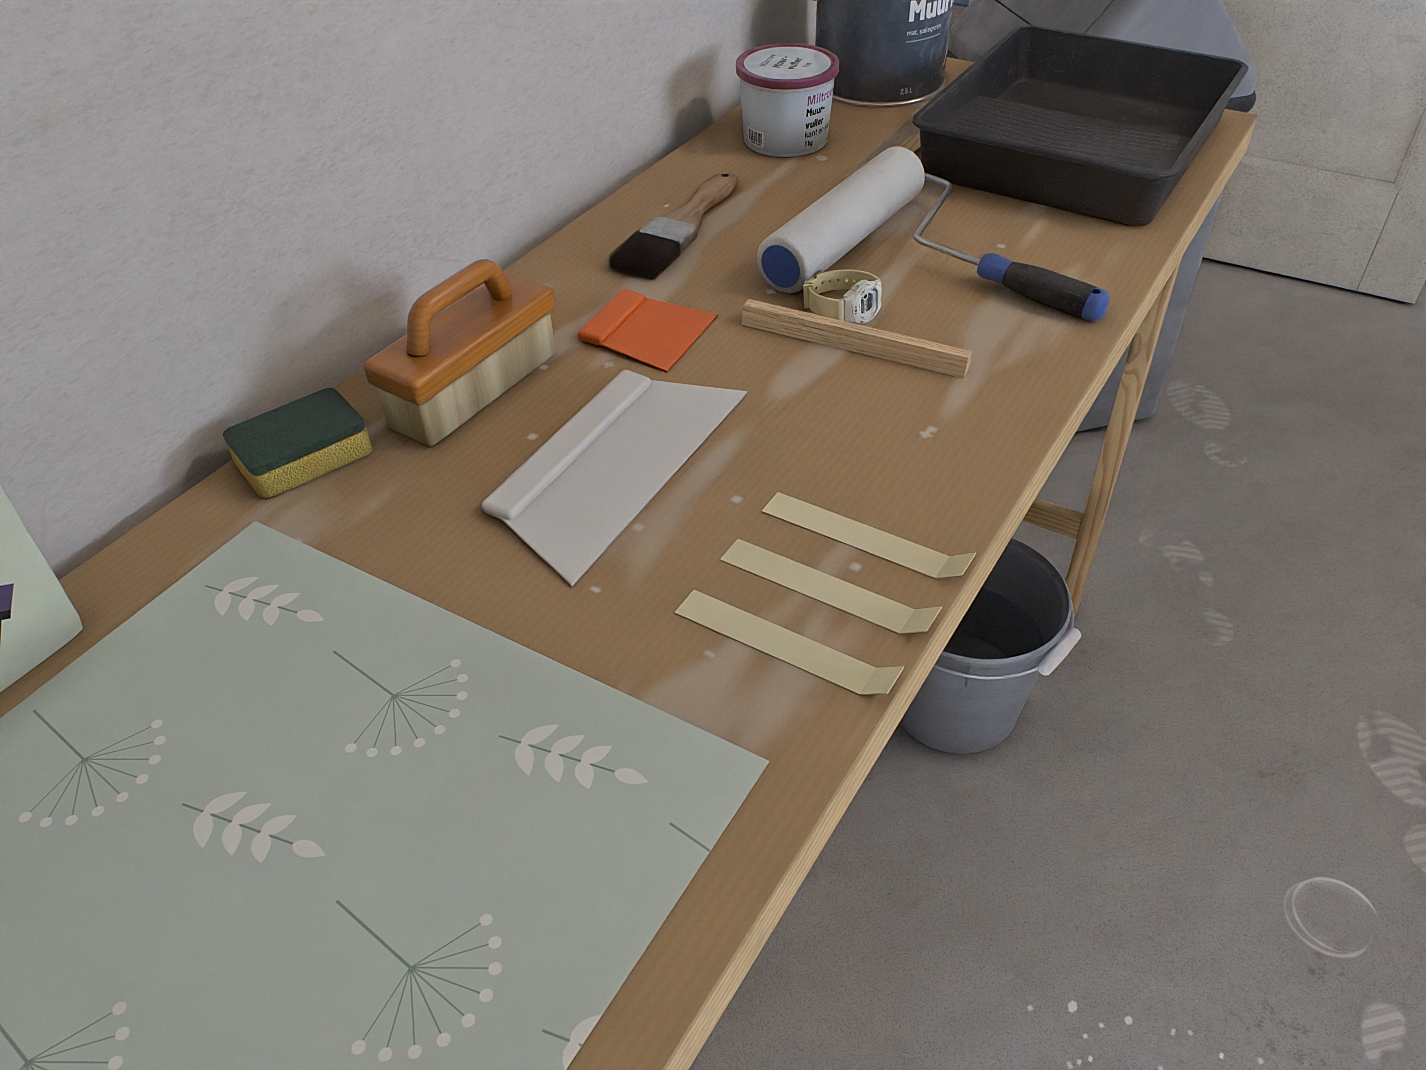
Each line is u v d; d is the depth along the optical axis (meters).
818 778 0.664
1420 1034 1.289
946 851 1.476
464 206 1.060
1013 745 1.597
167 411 0.856
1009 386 0.946
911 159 1.149
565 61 1.112
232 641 0.754
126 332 0.804
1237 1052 1.280
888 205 1.118
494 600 0.778
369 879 0.621
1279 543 1.884
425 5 0.935
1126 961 1.361
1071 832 1.492
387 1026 0.561
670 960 0.584
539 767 0.673
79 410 0.793
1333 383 2.210
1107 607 1.787
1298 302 2.428
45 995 0.577
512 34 1.035
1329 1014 1.308
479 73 1.016
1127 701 1.650
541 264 1.115
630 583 0.786
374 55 0.908
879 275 1.084
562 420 0.927
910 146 1.281
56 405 0.777
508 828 0.643
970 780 1.556
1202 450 2.069
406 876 0.622
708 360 0.985
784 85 1.213
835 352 0.990
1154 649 1.721
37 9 0.678
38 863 0.634
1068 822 1.504
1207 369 2.255
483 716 0.702
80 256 0.755
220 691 0.722
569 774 0.669
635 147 1.267
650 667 0.730
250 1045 0.556
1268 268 2.504
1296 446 2.070
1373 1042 1.284
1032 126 1.229
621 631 0.754
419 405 0.875
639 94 1.238
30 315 0.740
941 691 1.484
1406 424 2.110
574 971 0.580
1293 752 1.577
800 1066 1.280
